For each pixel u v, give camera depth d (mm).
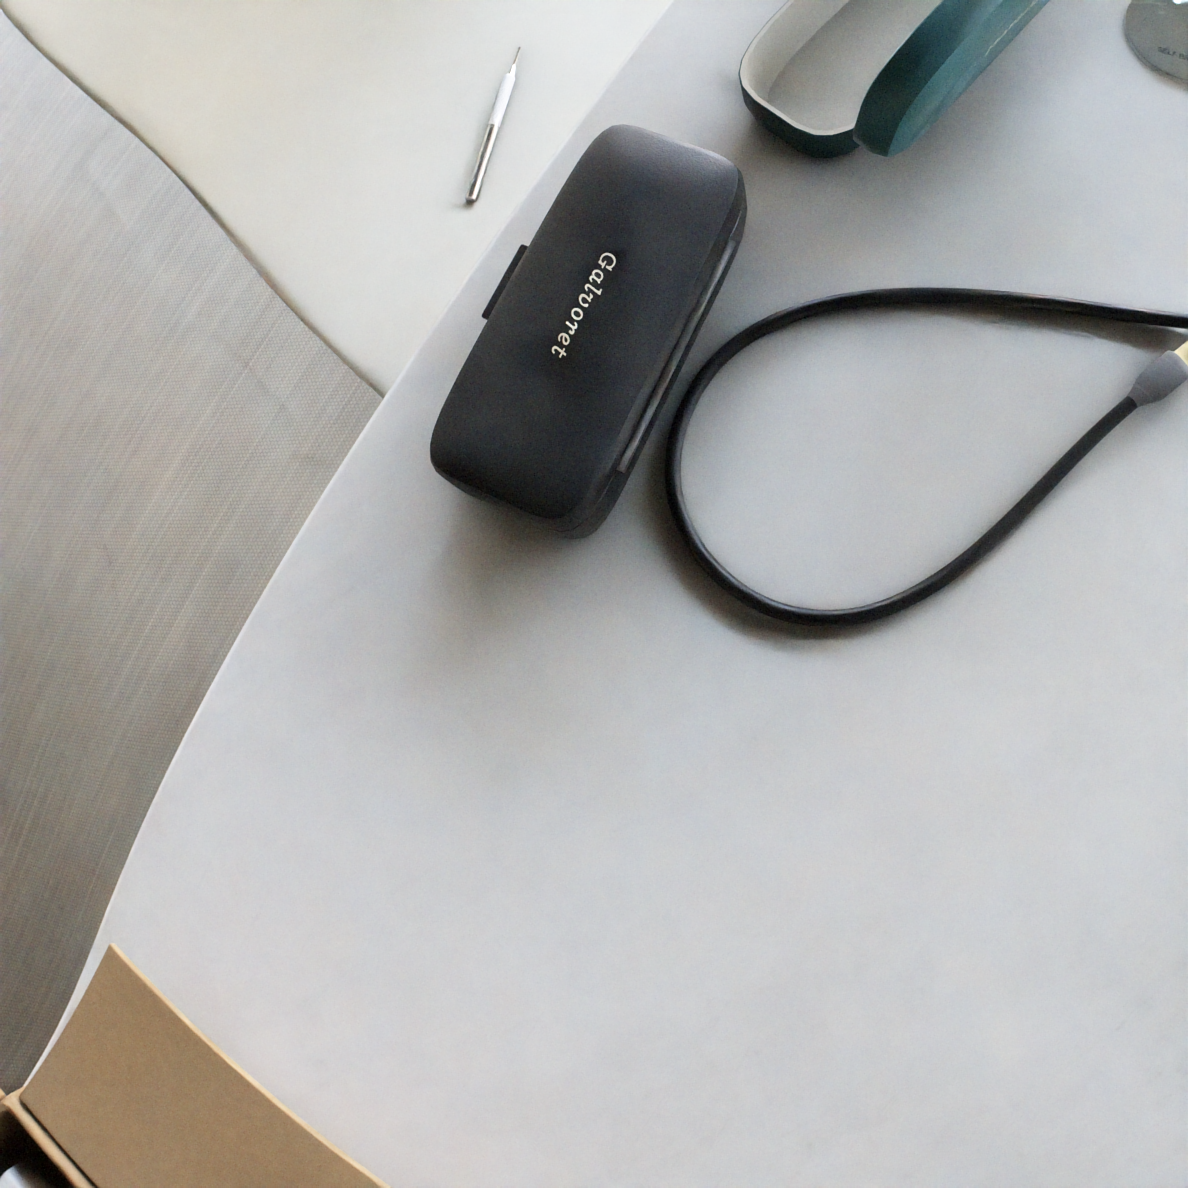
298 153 786
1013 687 365
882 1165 298
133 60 655
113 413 1180
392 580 378
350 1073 303
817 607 376
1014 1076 312
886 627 374
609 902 336
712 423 402
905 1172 297
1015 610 376
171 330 1223
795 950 331
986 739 358
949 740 358
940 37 354
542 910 334
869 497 391
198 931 321
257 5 739
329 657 366
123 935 315
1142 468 395
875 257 428
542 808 348
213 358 1209
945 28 354
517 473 349
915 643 371
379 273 754
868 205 437
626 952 329
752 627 373
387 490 391
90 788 998
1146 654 369
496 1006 319
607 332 368
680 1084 310
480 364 364
